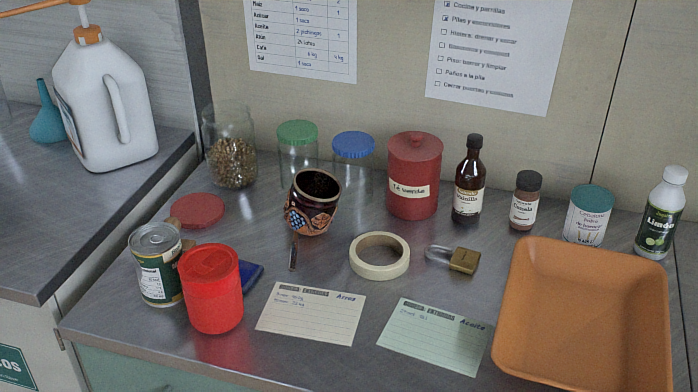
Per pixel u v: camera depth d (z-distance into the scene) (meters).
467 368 0.935
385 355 0.957
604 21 1.050
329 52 1.227
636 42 1.054
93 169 1.293
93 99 1.213
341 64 1.234
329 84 1.266
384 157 1.323
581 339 0.975
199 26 1.354
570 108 1.149
